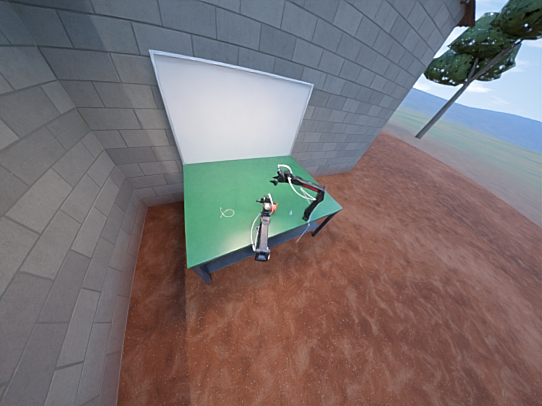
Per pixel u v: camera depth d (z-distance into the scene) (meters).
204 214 1.168
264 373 1.038
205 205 1.239
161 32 0.895
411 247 2.325
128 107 1.105
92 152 1.078
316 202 1.130
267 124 1.735
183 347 1.055
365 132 2.891
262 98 1.477
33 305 0.537
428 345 1.340
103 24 0.754
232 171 1.691
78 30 0.722
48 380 0.511
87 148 1.033
